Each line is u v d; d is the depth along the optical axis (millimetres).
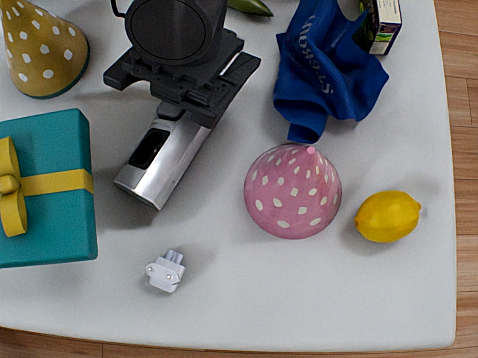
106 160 550
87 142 470
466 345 1203
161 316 510
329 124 562
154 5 299
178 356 1196
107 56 581
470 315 1223
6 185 416
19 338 1195
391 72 579
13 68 526
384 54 581
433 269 524
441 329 508
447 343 506
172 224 534
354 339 506
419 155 555
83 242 428
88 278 518
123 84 430
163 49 325
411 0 606
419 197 543
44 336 1199
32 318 506
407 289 519
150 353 1197
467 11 1447
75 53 549
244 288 518
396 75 579
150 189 478
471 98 1372
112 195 540
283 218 495
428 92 574
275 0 601
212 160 551
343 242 531
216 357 1197
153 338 505
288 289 518
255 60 473
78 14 596
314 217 496
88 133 478
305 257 527
